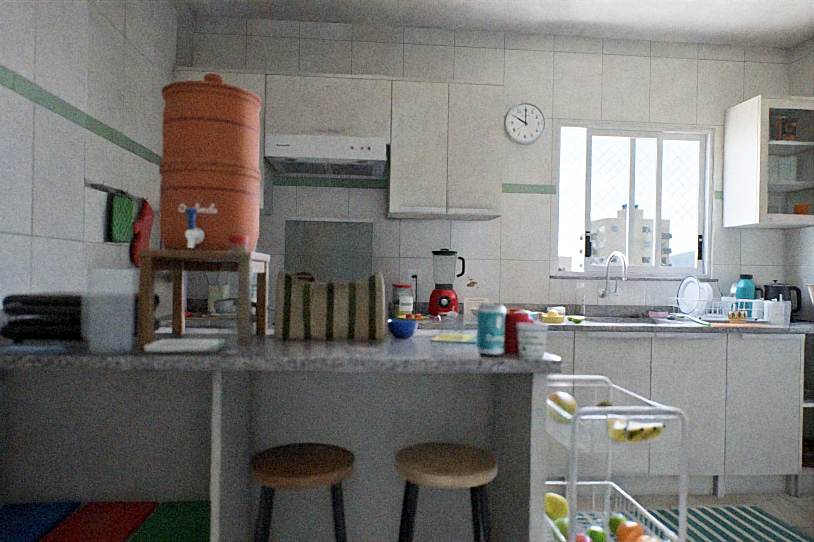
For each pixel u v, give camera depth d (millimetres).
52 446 1537
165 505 1502
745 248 3377
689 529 2417
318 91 2860
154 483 1559
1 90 1485
